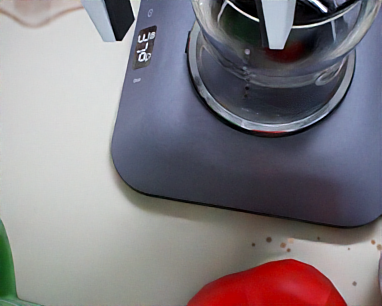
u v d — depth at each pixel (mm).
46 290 395
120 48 423
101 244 399
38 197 406
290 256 395
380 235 397
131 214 402
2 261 367
